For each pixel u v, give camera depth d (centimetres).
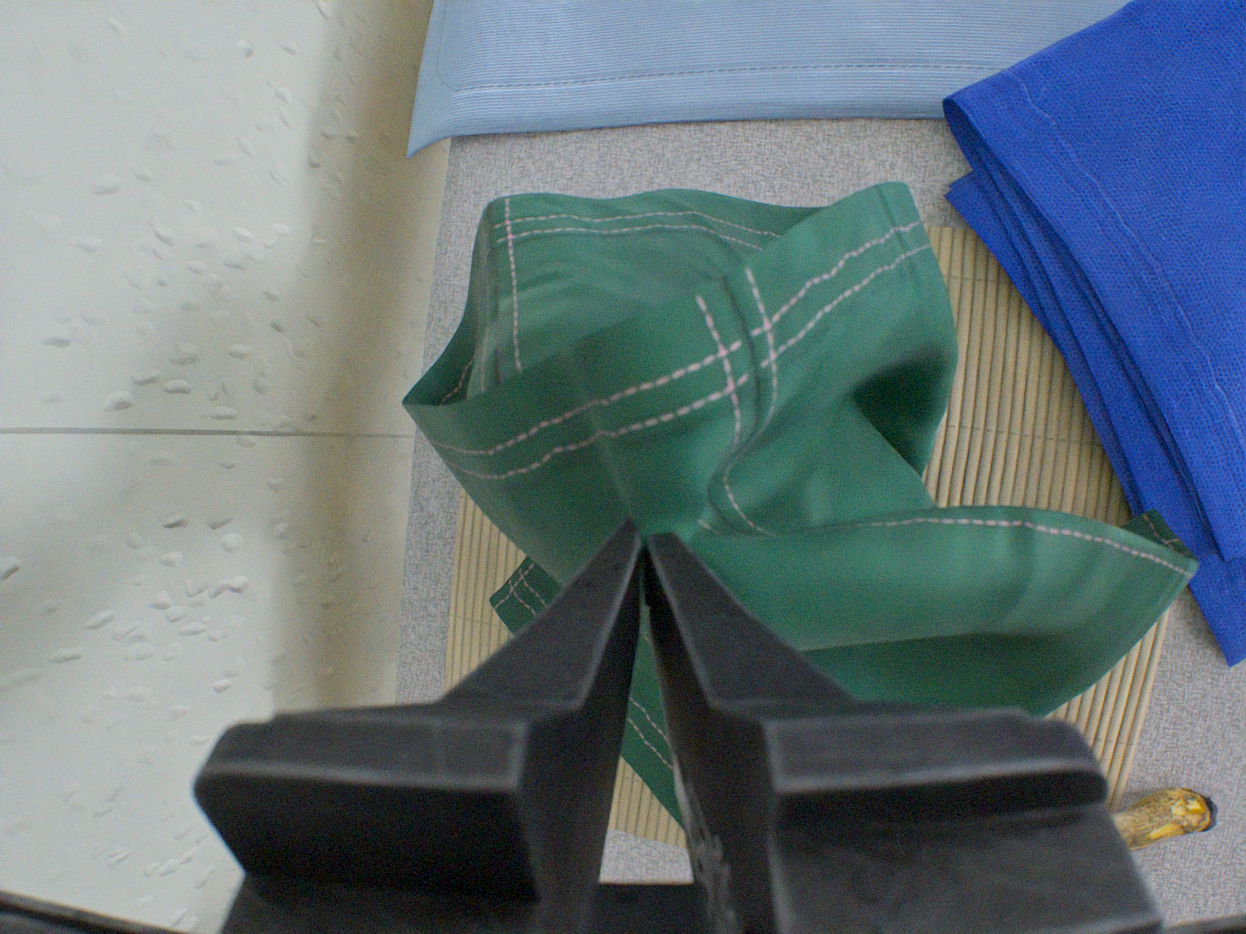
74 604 19.4
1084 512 17.3
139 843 22.1
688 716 8.5
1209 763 16.5
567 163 21.8
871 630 12.8
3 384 16.3
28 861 17.6
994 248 17.2
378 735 5.0
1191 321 15.3
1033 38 17.0
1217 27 14.5
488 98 21.9
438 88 22.8
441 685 24.1
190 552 23.9
